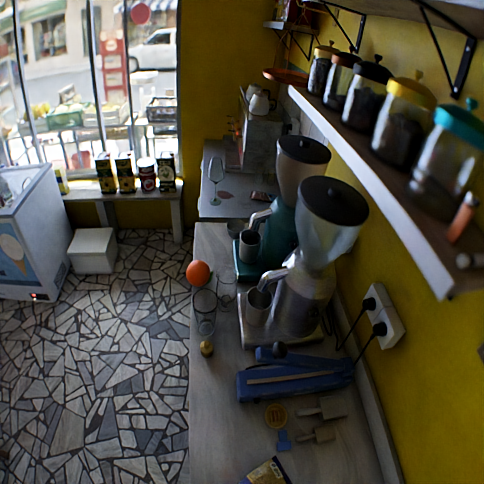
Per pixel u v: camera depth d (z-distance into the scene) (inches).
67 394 52.74
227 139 75.39
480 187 15.77
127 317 71.80
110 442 47.98
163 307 76.24
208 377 31.28
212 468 23.91
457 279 11.46
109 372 59.61
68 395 52.65
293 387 29.27
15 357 54.35
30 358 55.81
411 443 21.41
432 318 21.06
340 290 39.94
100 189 77.68
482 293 15.62
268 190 62.13
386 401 26.77
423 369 21.55
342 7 27.75
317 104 31.19
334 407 30.05
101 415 51.74
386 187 17.27
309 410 28.64
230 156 67.57
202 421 27.40
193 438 25.89
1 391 46.37
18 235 50.94
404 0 14.05
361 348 32.97
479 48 13.40
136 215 95.15
